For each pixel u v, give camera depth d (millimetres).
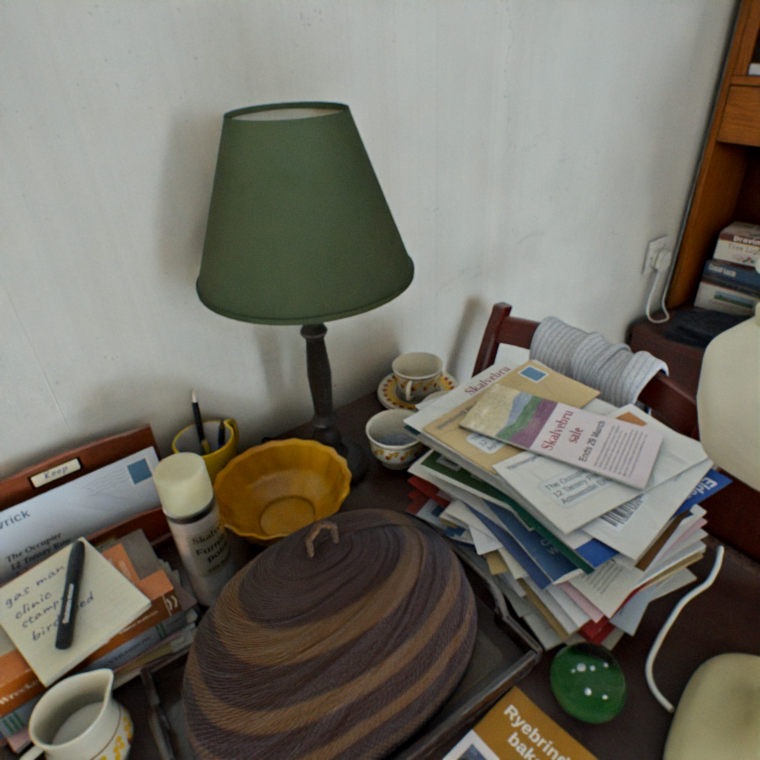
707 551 690
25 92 567
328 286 570
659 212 1409
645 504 567
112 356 730
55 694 497
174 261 728
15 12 538
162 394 796
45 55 564
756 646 586
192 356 799
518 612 624
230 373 849
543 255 1195
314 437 806
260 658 432
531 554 582
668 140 1299
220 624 458
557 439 642
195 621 637
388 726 486
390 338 1022
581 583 577
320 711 440
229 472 752
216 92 674
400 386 951
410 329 1044
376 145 837
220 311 596
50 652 521
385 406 951
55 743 505
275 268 562
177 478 550
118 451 740
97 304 693
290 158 538
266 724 431
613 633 605
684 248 1505
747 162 1501
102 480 700
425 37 812
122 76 611
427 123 876
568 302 1329
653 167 1308
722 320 1464
